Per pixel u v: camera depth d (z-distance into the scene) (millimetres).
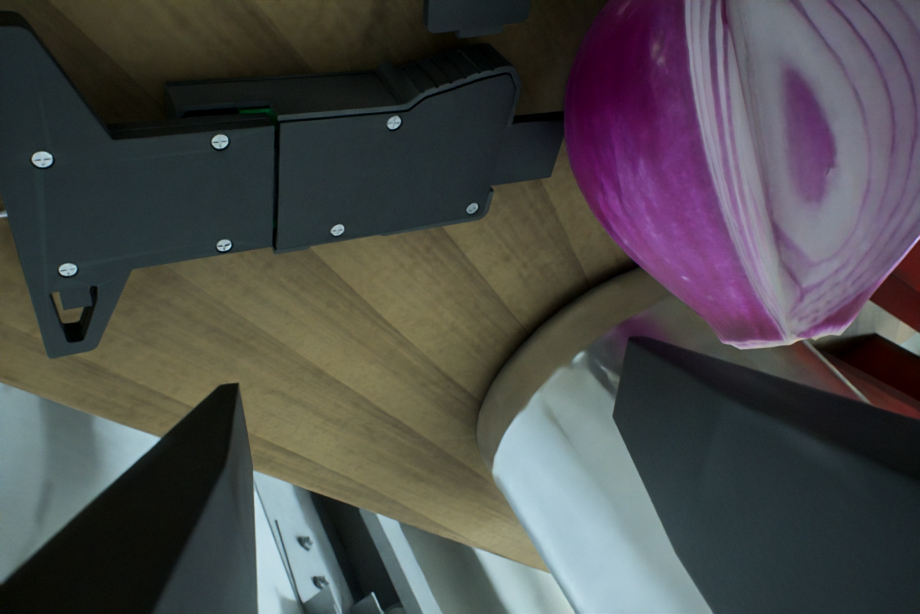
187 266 149
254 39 122
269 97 120
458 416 244
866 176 128
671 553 180
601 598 196
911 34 125
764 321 132
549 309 224
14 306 137
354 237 143
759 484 53
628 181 124
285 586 475
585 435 201
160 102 122
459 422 247
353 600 536
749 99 132
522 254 198
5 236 126
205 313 160
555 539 210
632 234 132
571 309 217
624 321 208
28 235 111
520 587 1112
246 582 53
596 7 151
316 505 615
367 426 223
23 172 104
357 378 203
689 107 111
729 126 121
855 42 127
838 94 129
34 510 341
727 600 59
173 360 166
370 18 129
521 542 363
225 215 125
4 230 126
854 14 127
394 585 538
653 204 122
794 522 50
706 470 58
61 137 103
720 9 126
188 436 52
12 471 346
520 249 196
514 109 139
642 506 187
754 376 58
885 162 127
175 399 175
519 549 369
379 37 133
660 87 113
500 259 195
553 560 216
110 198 113
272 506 527
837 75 129
